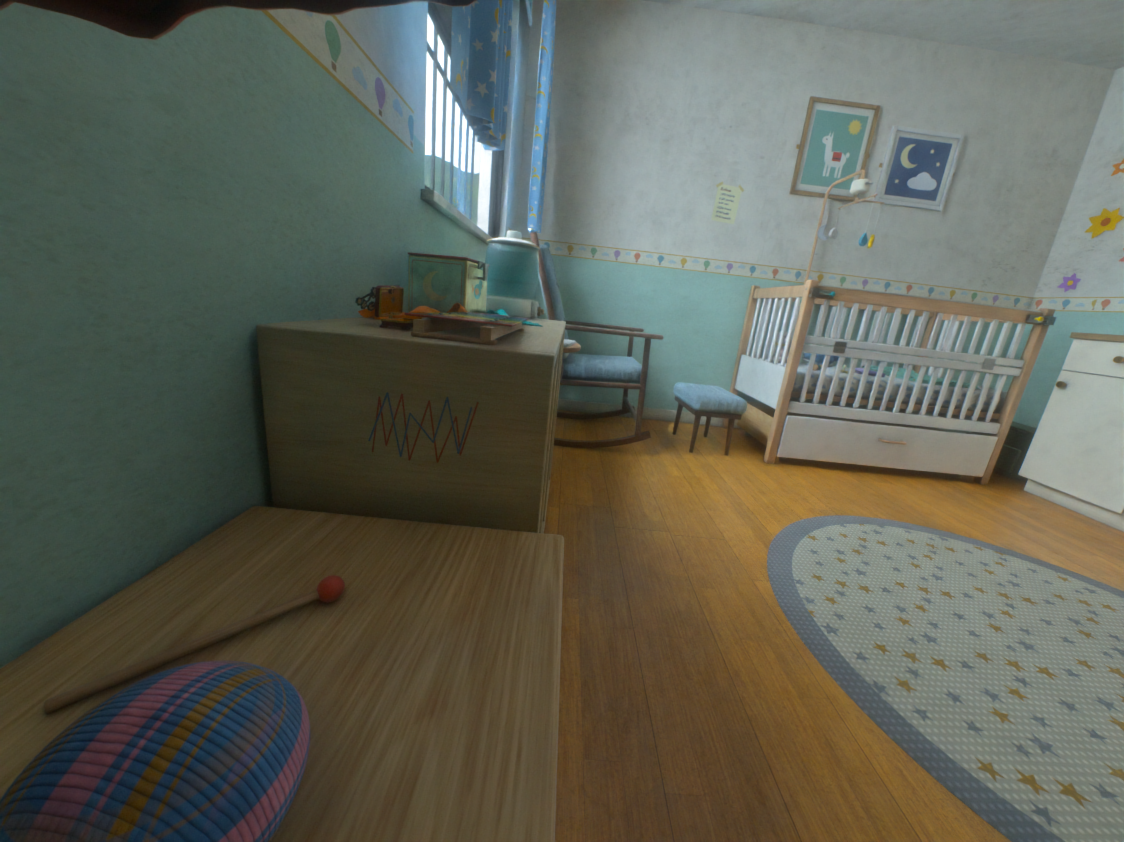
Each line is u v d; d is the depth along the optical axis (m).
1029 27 2.051
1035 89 2.294
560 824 0.567
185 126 0.378
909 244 2.515
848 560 1.311
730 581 1.146
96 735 0.156
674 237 2.508
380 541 0.451
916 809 0.628
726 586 1.123
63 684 0.262
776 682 0.834
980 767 0.698
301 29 0.512
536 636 0.346
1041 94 2.300
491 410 0.498
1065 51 2.179
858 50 2.250
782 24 2.220
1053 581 1.307
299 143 0.533
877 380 2.061
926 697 0.829
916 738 0.740
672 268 2.555
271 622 0.330
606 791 0.613
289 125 0.512
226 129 0.422
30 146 0.271
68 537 0.317
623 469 1.871
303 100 0.532
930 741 0.737
